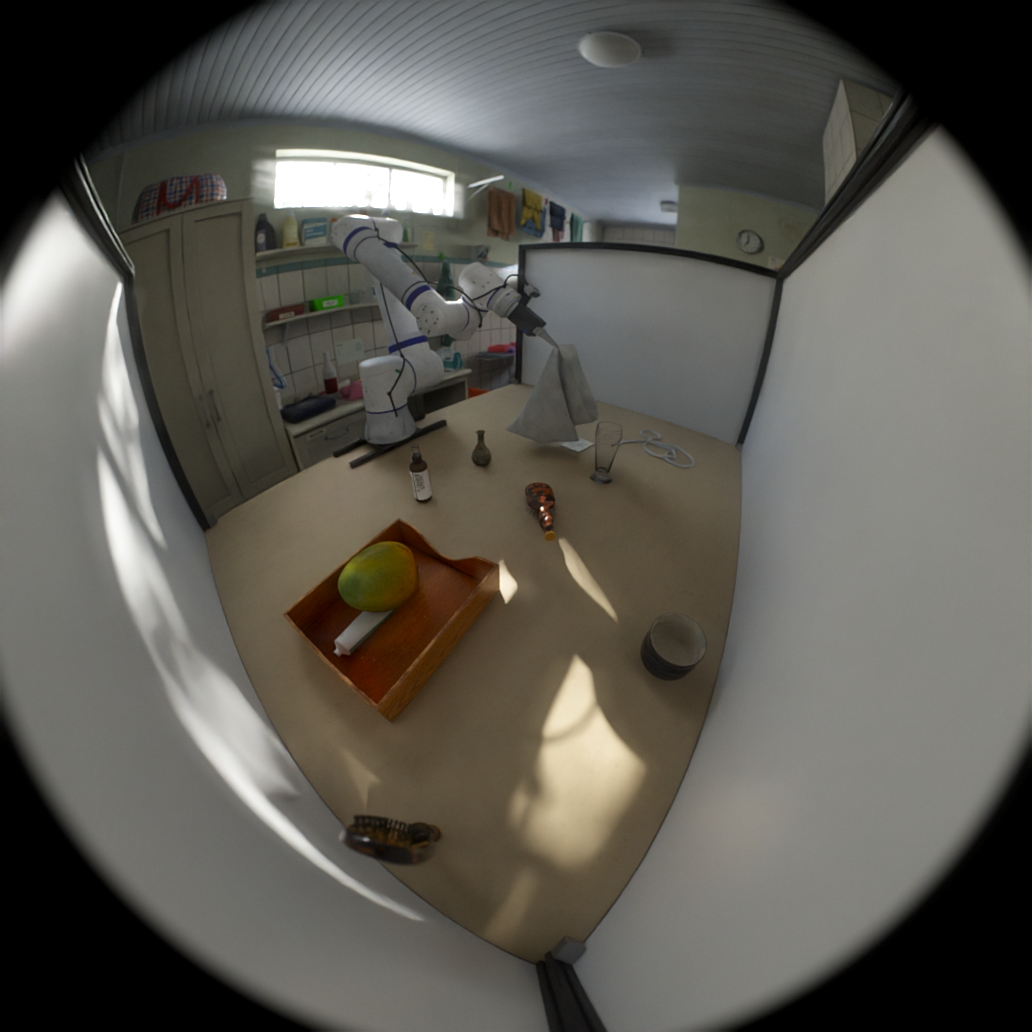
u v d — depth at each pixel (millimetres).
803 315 496
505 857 224
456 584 589
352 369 1800
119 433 208
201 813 61
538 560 659
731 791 182
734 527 762
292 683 383
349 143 876
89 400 115
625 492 881
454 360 1916
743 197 1355
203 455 899
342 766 297
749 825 121
